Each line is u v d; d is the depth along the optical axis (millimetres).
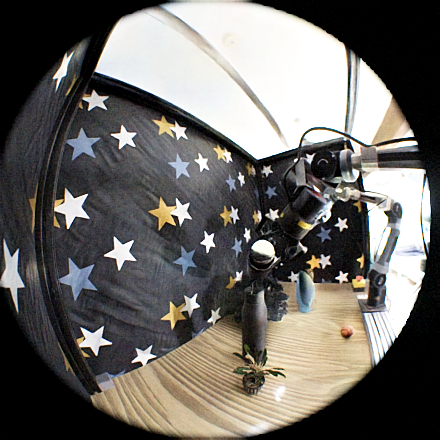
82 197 283
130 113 384
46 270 182
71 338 176
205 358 360
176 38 449
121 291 328
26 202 130
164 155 484
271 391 198
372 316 286
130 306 337
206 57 610
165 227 463
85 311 245
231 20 344
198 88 883
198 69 705
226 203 733
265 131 1488
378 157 115
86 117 276
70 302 223
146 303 374
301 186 271
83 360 174
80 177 279
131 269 361
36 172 159
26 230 131
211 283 589
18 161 85
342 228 707
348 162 162
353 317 358
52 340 125
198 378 275
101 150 320
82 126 272
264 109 534
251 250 334
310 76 659
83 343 212
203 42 235
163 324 398
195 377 279
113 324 288
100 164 320
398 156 85
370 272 378
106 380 191
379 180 1433
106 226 326
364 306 351
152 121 451
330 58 409
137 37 383
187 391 226
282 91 878
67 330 176
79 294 245
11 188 79
